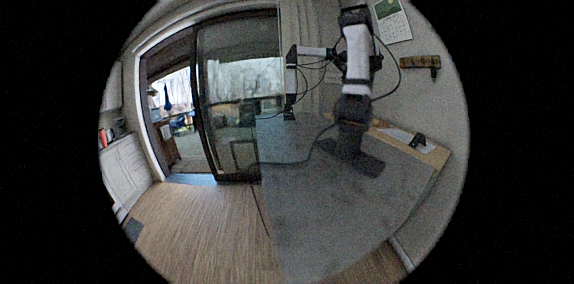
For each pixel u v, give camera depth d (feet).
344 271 1.243
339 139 0.838
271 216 0.440
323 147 0.998
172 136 5.470
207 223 2.540
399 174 0.551
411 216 1.172
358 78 0.665
